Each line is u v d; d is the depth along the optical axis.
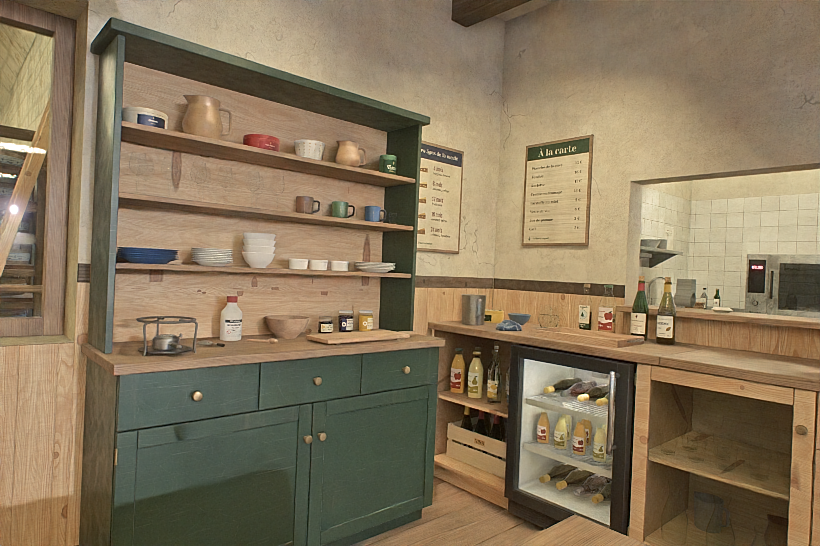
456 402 2.972
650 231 5.067
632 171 2.837
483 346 3.406
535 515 2.522
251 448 1.918
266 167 2.397
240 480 1.894
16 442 1.830
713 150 2.542
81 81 1.985
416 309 3.065
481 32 3.362
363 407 2.244
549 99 3.239
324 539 2.134
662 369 2.106
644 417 2.153
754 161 2.413
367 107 2.435
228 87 2.242
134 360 1.666
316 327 2.601
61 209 2.077
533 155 3.294
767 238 5.167
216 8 2.240
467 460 3.033
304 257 2.543
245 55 2.331
